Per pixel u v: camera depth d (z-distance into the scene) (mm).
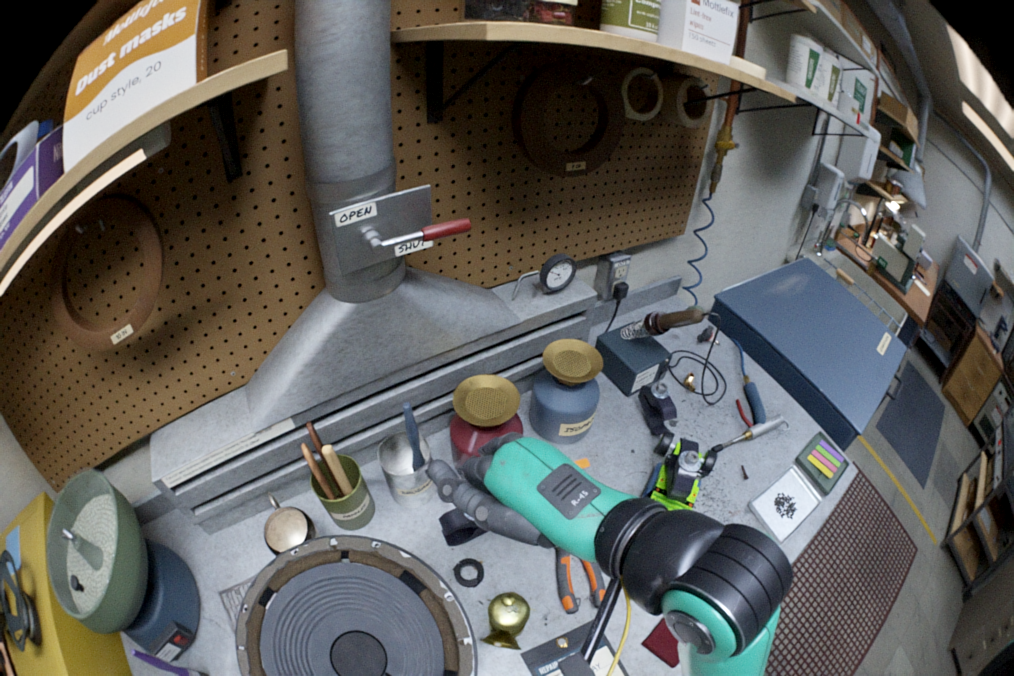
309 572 488
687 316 700
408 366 634
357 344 547
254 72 173
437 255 663
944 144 1428
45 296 256
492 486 355
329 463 551
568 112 583
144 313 359
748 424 828
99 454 463
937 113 1170
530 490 338
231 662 481
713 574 219
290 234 497
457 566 626
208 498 556
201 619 515
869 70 588
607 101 523
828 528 1618
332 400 591
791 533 672
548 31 257
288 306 569
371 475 735
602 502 319
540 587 625
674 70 594
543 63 494
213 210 401
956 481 1738
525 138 508
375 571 501
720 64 352
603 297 1032
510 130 563
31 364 275
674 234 956
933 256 2332
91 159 120
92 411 418
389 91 355
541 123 503
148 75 127
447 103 440
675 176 814
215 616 526
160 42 109
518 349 749
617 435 815
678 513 270
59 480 403
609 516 301
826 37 554
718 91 714
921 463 1854
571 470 341
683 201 886
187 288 444
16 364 241
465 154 558
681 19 342
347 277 482
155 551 484
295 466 638
